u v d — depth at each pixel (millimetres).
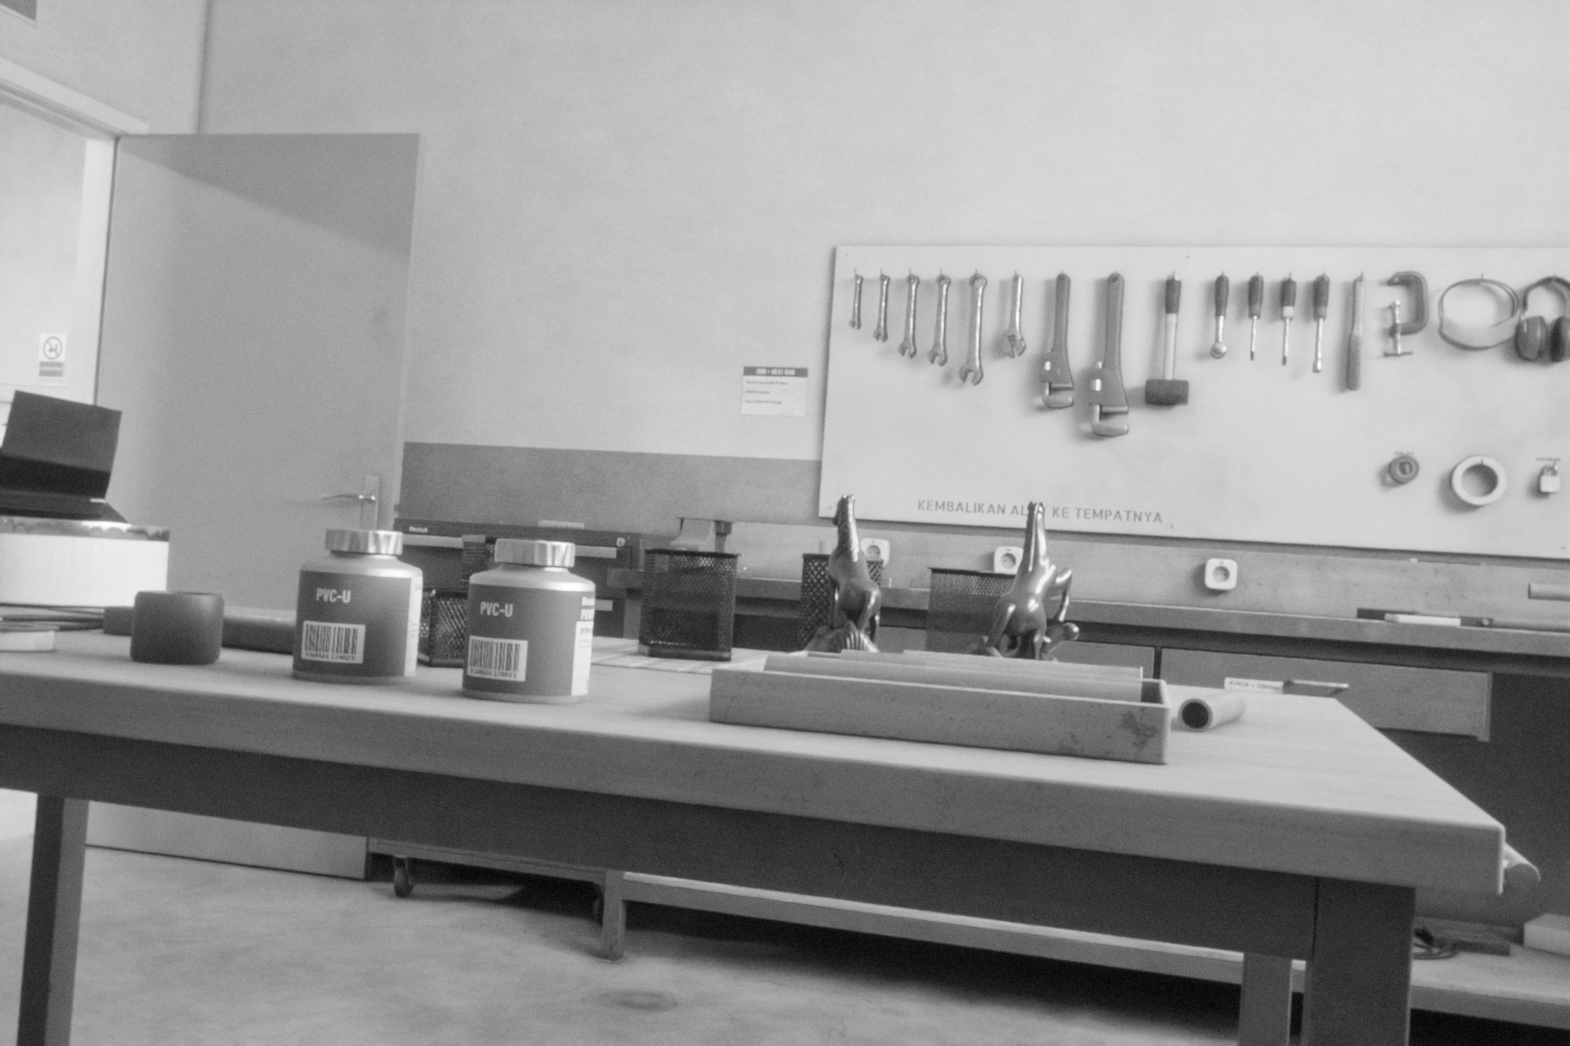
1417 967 2901
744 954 3413
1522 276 3404
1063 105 3740
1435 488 3434
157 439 4083
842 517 1250
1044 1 3767
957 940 3057
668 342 4010
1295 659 2873
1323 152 3559
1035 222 3746
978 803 658
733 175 3981
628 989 3074
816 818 697
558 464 4084
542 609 819
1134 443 3631
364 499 3878
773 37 3968
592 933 3510
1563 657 2767
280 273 4019
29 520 1382
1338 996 629
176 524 4057
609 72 4099
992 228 3776
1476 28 3476
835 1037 2849
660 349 4016
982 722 748
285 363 4003
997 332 3739
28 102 3894
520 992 3002
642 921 3660
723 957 3375
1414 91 3508
